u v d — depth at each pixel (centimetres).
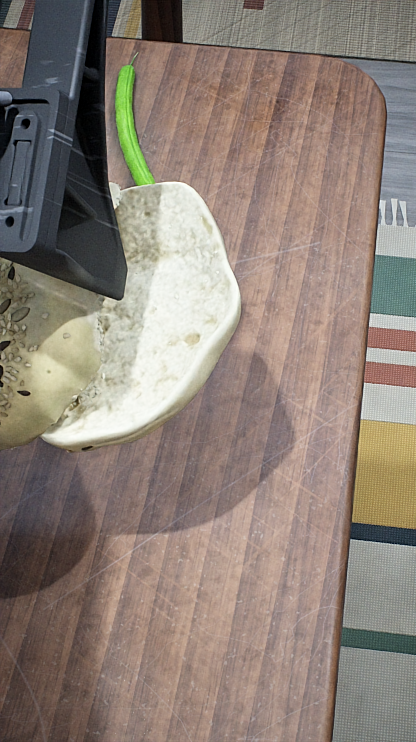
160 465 60.3
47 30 44.0
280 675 54.4
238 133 72.7
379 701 133.9
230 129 72.9
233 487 59.6
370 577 142.0
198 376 50.7
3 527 58.5
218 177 70.8
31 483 59.8
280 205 69.6
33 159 42.9
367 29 193.4
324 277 66.7
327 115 73.5
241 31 193.2
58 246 46.3
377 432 152.7
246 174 70.9
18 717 53.4
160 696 53.9
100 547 57.9
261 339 64.4
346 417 61.8
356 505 147.1
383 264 167.4
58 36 43.8
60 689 54.1
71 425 51.3
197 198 51.5
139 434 51.0
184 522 58.6
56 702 53.8
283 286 66.4
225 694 53.9
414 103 185.0
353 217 69.0
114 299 50.4
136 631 55.6
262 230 68.6
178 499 59.3
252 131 72.8
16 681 54.3
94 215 47.9
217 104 74.0
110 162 71.4
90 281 47.7
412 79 187.8
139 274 52.6
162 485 59.7
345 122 73.1
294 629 55.6
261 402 62.3
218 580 56.9
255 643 55.2
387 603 140.2
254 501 59.2
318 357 63.8
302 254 67.6
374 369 157.9
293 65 75.8
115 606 56.2
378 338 160.6
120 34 193.0
